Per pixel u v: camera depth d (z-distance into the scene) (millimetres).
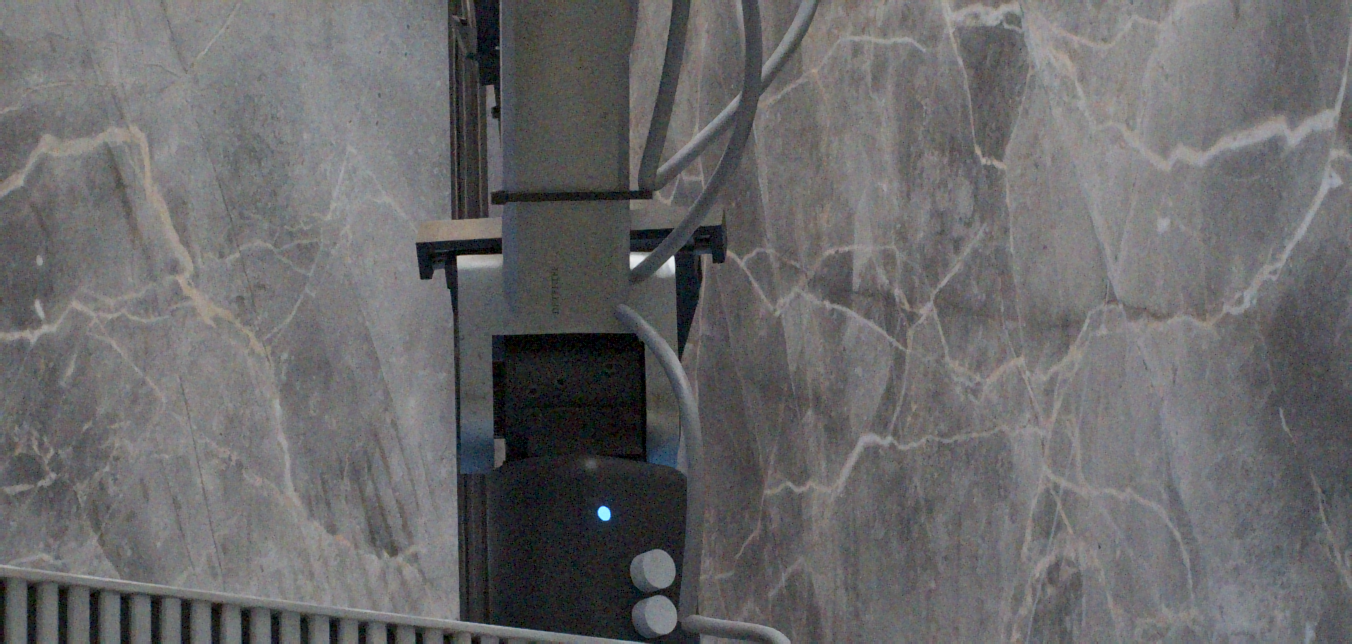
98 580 1407
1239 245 2202
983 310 2375
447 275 1943
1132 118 2290
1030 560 2308
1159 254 2255
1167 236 2251
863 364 2462
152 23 2727
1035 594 2300
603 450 1640
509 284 1645
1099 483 2269
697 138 1645
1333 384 2126
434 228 1958
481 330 1645
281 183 2759
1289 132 2181
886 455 2431
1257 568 2154
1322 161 2157
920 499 2398
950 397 2389
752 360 2556
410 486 2760
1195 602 2190
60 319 2625
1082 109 2327
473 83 2862
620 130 1632
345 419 2742
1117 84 2304
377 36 2840
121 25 2711
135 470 2631
